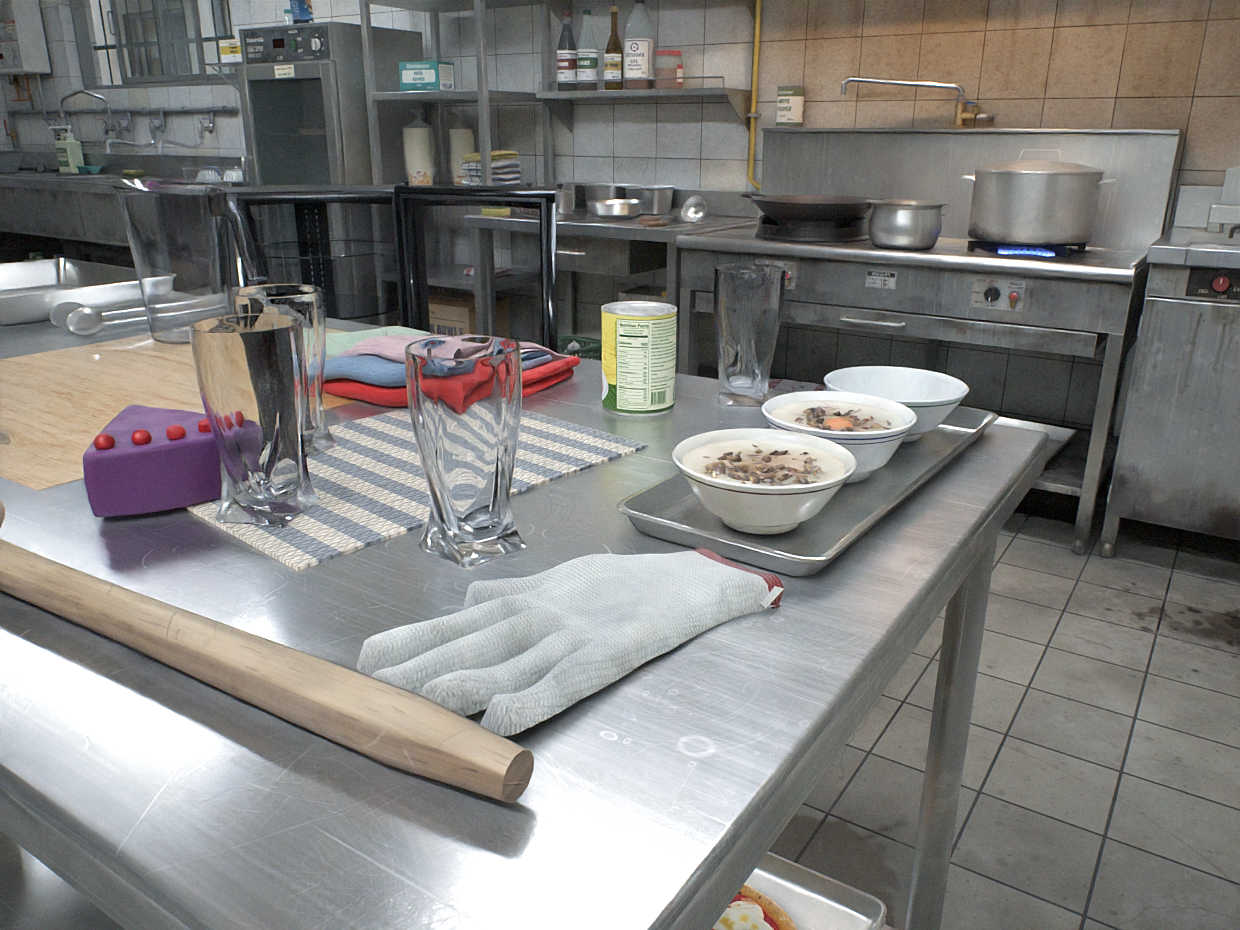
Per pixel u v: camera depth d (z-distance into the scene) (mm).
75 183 4833
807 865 1480
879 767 1712
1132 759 1739
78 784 402
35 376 1067
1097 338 2627
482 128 3536
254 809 388
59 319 1319
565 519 683
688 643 518
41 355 1167
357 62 3823
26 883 1168
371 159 3893
